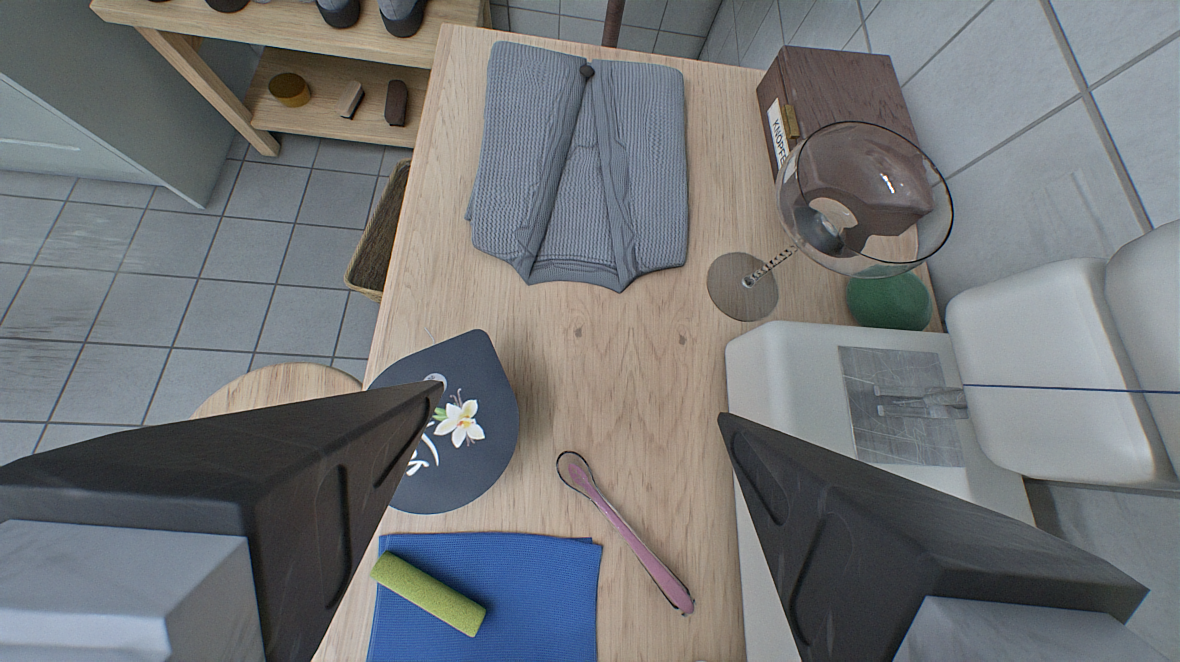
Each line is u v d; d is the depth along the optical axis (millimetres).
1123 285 131
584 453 310
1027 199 331
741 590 294
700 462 319
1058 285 150
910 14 459
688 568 294
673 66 450
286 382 585
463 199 365
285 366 590
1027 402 155
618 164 362
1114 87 285
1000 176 352
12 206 1046
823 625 57
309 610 51
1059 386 146
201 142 1080
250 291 1053
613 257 355
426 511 232
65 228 1045
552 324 339
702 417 330
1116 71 285
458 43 421
